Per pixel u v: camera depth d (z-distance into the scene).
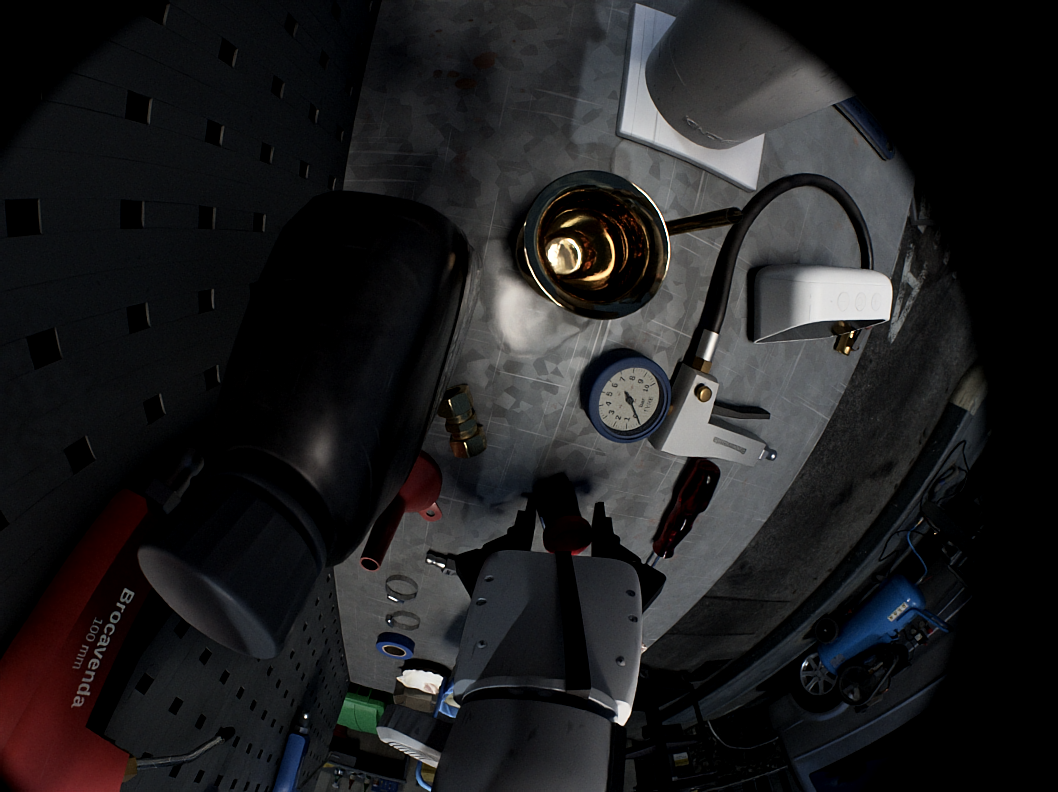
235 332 0.141
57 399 0.058
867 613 1.029
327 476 0.072
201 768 0.128
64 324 0.054
